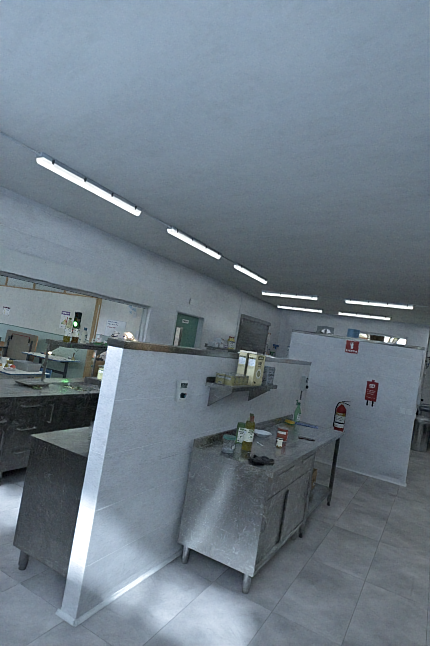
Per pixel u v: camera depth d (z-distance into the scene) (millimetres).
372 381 6538
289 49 1659
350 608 2876
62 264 5020
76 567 2350
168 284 6941
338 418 6556
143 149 2811
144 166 3103
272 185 3063
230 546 2890
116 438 2423
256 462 2943
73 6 1620
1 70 2144
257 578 3058
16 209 4416
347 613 2813
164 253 6428
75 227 5122
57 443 2662
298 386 5450
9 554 2849
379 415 6436
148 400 2648
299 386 5489
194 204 3802
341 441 6657
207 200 3633
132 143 2747
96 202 4260
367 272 5419
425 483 6510
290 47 1647
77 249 5190
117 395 2386
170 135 2548
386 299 7298
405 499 5529
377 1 1375
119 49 1828
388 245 4078
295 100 1987
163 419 2821
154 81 2021
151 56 1840
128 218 4686
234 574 3061
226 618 2559
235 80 1911
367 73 1722
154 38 1723
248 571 2808
